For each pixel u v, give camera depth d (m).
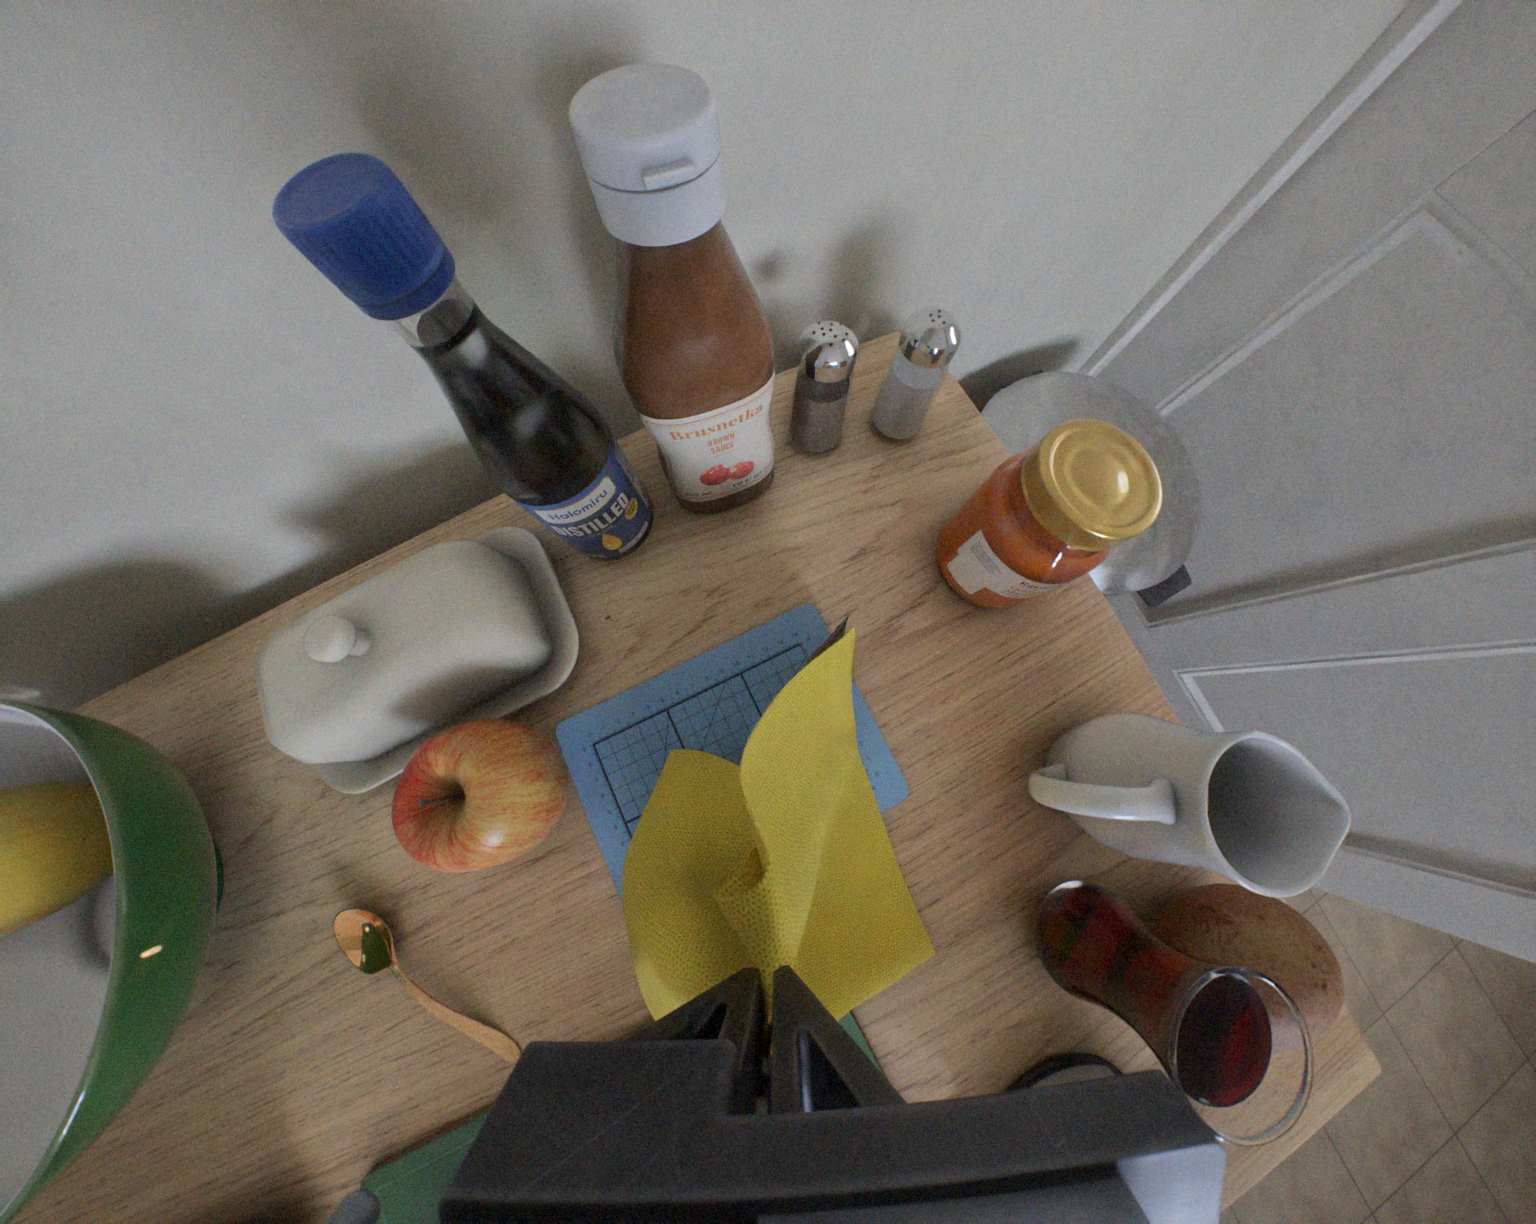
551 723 0.237
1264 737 0.139
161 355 0.142
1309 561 0.493
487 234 0.164
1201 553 0.623
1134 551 0.394
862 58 0.163
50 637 0.215
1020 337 0.446
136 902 0.141
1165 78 0.224
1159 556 0.396
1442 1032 0.784
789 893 0.120
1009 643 0.249
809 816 0.154
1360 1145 0.737
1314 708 0.552
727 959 0.108
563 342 0.227
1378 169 0.312
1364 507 0.424
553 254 0.184
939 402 0.289
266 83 0.104
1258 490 0.515
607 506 0.202
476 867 0.168
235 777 0.227
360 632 0.184
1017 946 0.209
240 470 0.195
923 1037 0.199
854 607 0.254
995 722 0.238
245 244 0.130
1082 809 0.150
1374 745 0.498
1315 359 0.411
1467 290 0.304
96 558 0.193
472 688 0.209
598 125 0.085
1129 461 0.160
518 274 0.184
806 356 0.201
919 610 0.253
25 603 0.192
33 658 0.221
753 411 0.185
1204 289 0.466
